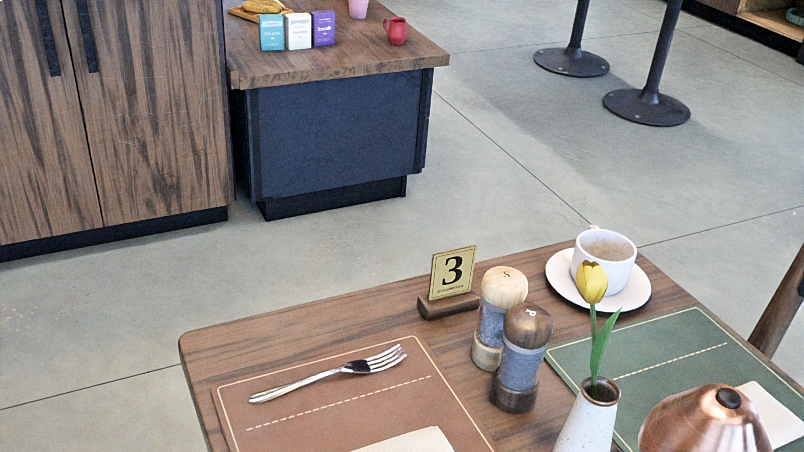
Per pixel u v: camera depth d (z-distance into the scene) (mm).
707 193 2840
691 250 2501
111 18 1907
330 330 944
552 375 901
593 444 723
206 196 2307
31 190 2058
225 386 845
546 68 3821
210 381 857
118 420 1740
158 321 2036
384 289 1021
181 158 2202
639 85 3732
